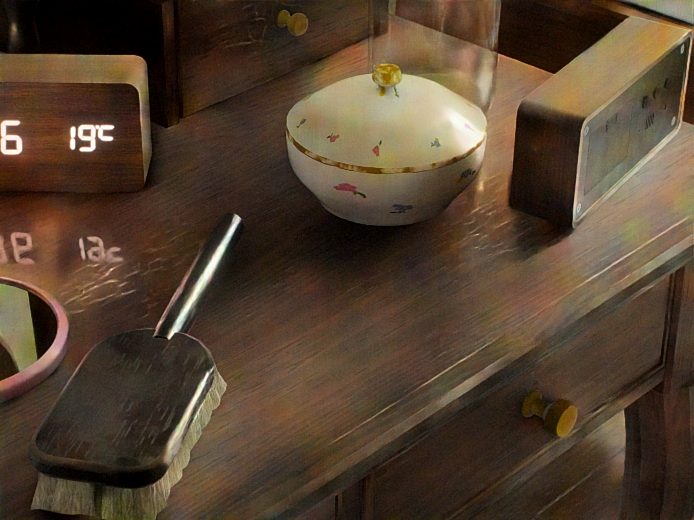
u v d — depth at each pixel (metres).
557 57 1.361
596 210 0.994
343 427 0.816
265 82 1.138
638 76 0.987
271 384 0.846
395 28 1.214
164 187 1.016
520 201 0.980
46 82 0.972
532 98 0.957
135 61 0.998
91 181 1.003
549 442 1.001
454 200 1.003
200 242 0.962
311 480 0.782
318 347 0.873
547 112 0.947
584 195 0.975
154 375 0.798
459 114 0.974
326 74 1.149
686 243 0.966
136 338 0.824
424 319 0.896
